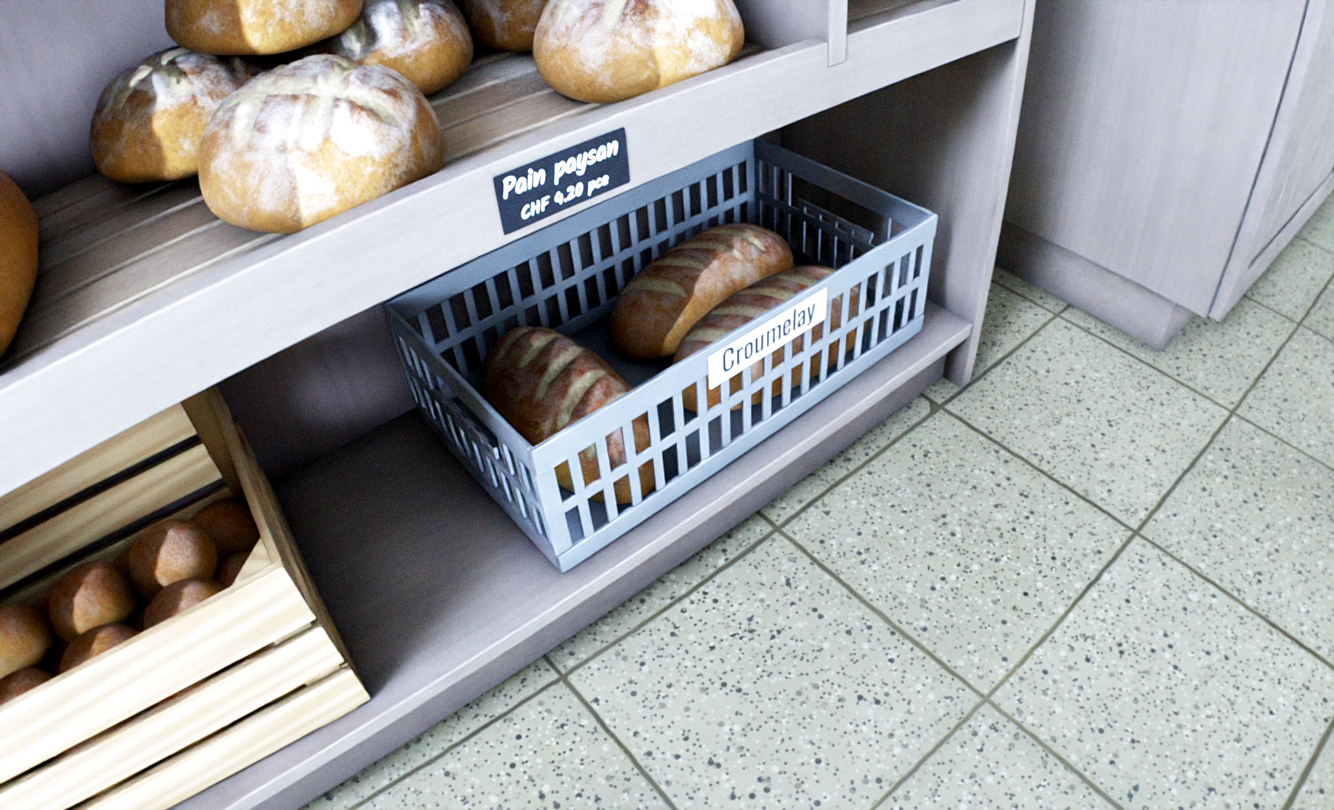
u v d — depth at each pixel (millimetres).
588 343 1045
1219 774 667
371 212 465
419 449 940
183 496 810
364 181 472
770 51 611
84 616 658
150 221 549
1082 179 1085
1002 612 838
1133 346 1138
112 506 764
